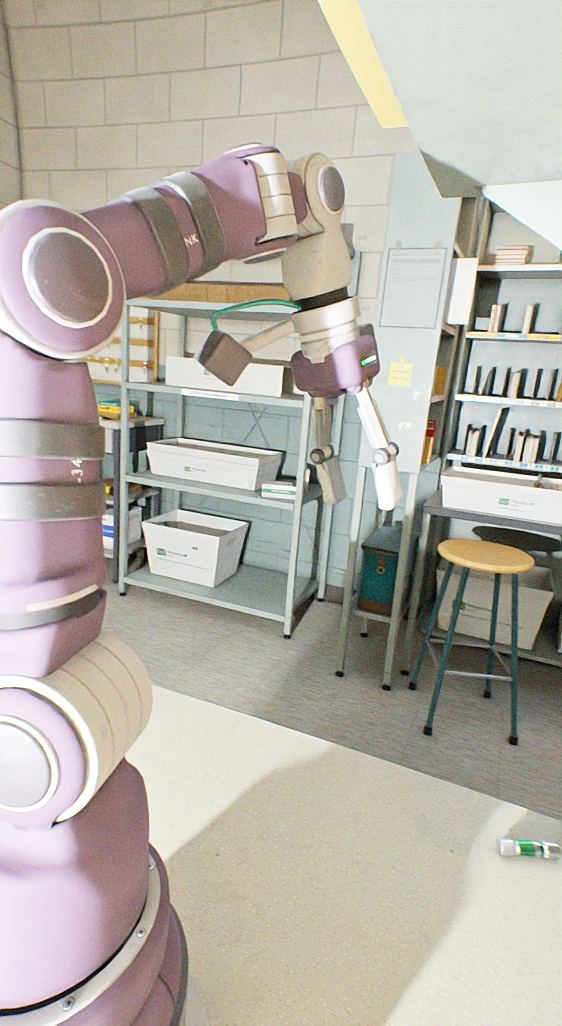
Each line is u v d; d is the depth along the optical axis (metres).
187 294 2.708
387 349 2.188
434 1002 0.434
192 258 0.295
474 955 0.466
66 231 0.235
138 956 0.285
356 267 2.879
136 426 3.252
